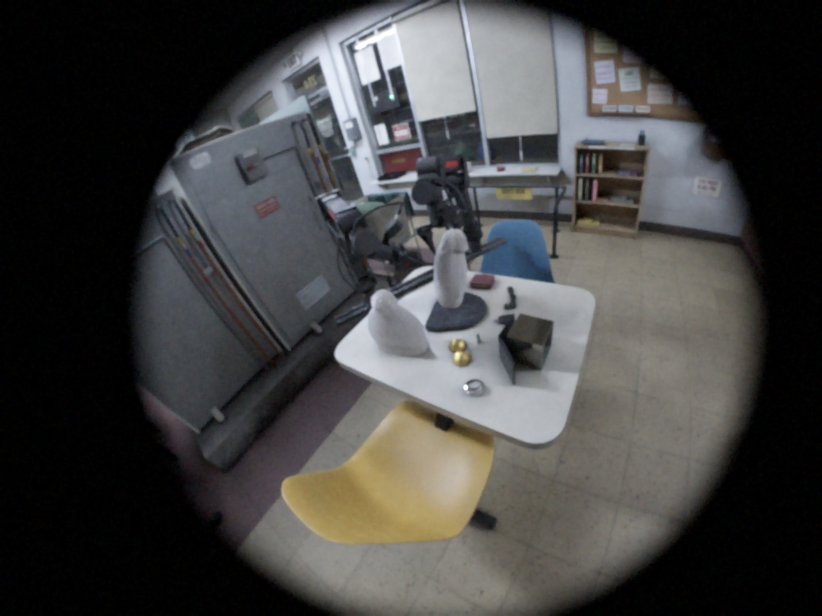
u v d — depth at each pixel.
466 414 0.675
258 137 1.335
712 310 1.604
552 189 2.852
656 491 0.952
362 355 0.911
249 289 1.530
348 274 2.184
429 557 0.964
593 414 1.308
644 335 1.602
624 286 1.990
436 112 2.922
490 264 1.458
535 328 0.716
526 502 1.070
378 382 0.829
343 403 1.676
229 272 1.445
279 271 1.673
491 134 2.815
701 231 2.247
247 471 1.380
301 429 1.571
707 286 1.786
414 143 3.441
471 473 0.813
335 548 1.028
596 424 1.264
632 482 1.014
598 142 2.119
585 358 1.580
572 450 1.198
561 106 2.245
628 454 1.111
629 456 1.103
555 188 2.574
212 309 1.408
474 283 1.061
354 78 3.051
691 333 1.515
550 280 1.350
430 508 0.761
